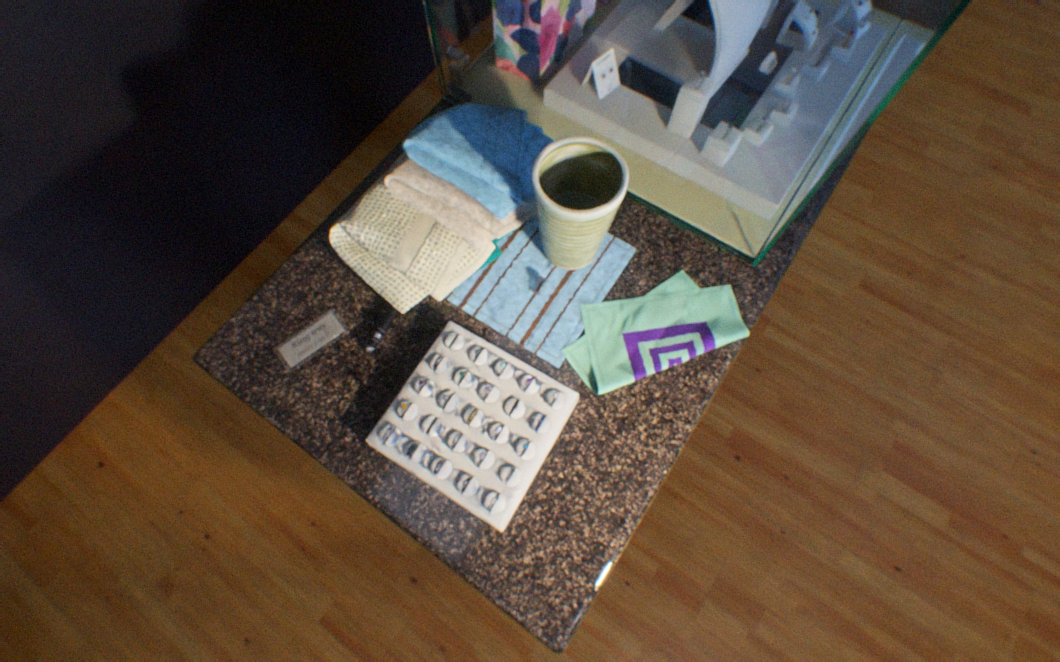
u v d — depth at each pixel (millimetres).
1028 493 1486
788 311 1712
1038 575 1408
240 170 1621
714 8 661
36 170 1170
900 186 1880
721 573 1431
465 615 1409
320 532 1497
